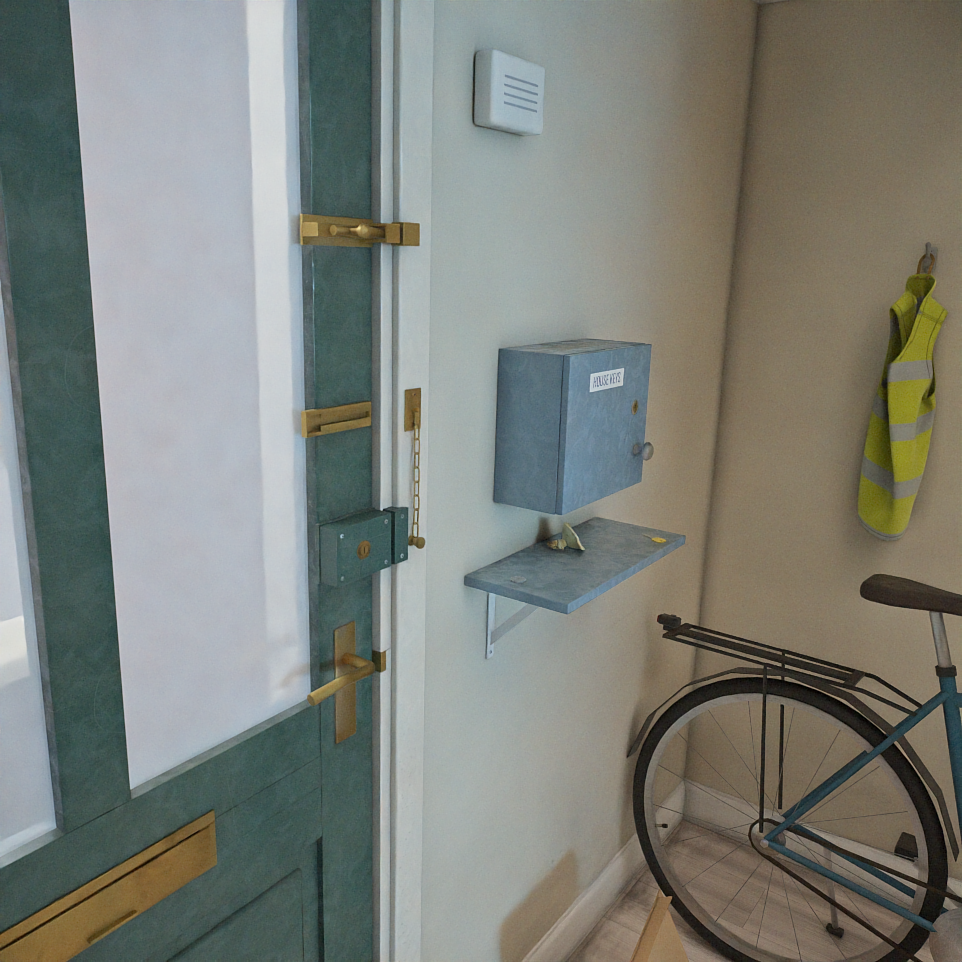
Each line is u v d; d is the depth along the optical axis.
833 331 2.131
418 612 1.361
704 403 2.238
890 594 1.774
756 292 2.221
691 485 2.258
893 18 1.940
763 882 2.362
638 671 2.174
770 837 1.953
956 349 1.986
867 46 1.979
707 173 2.016
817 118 2.065
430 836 1.525
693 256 2.030
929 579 2.108
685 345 2.077
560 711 1.857
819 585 2.264
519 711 1.711
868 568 2.185
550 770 1.865
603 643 1.978
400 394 1.241
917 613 2.138
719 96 2.000
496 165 1.361
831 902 1.906
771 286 2.197
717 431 2.347
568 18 1.455
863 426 2.131
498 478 1.494
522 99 1.319
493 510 1.517
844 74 2.016
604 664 2.001
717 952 2.117
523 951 1.904
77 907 0.974
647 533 1.730
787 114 2.102
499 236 1.398
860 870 2.327
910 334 1.932
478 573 1.485
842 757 2.312
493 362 1.443
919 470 1.984
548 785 1.869
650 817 2.186
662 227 1.872
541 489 1.448
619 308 1.773
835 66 2.023
